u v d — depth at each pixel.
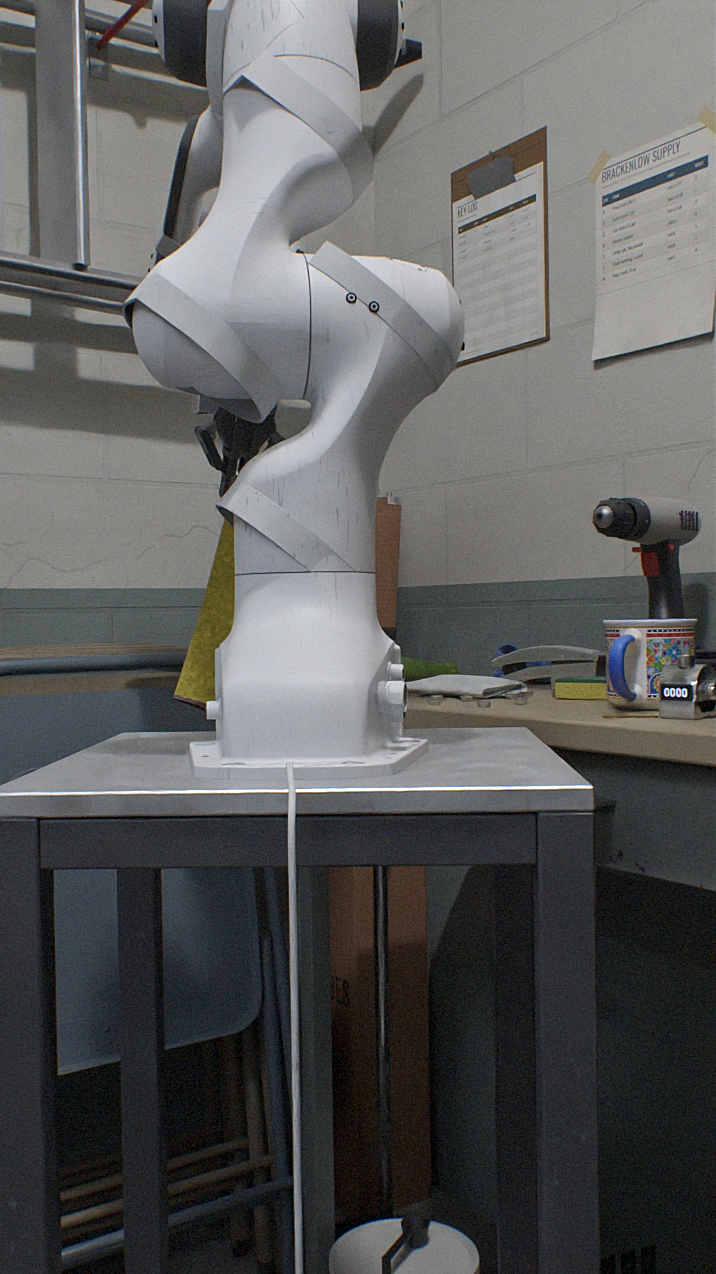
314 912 1.583
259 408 0.915
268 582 0.902
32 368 1.847
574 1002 0.755
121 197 1.926
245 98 0.929
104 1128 1.920
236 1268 1.866
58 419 1.870
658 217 1.646
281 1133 1.744
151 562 1.959
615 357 1.720
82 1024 1.619
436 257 2.053
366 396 0.903
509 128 1.893
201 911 1.731
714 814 1.031
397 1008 2.036
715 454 1.579
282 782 0.790
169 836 0.763
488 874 1.979
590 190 1.752
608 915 1.703
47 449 1.861
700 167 1.586
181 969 1.705
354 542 0.912
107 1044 1.636
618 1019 1.747
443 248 2.037
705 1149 1.621
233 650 0.884
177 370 0.904
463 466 2.007
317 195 0.932
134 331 0.915
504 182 1.892
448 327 0.922
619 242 1.706
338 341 0.900
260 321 0.888
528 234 1.854
